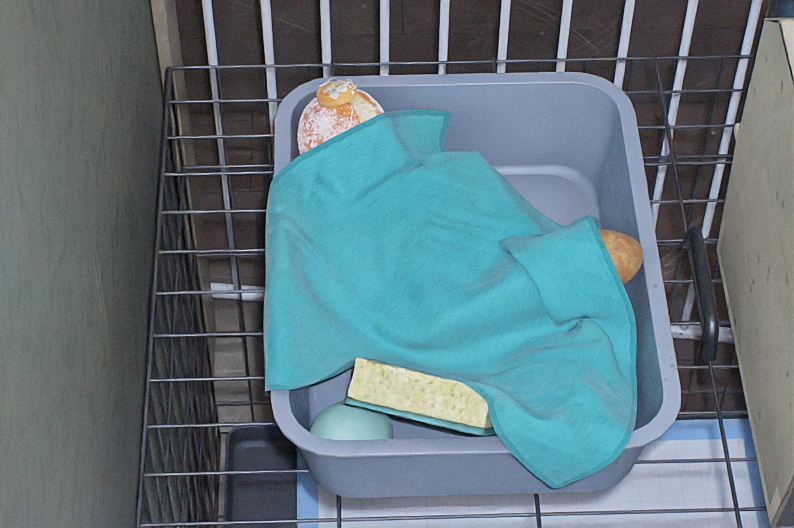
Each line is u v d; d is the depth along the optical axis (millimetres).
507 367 1349
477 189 1434
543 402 1268
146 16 1669
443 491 1321
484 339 1369
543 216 1464
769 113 1281
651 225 1375
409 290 1377
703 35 2569
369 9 2599
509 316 1348
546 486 1320
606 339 1322
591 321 1334
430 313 1359
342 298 1383
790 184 1225
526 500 2045
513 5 2607
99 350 1311
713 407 2155
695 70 2523
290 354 1295
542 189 1526
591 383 1279
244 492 2053
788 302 1238
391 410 1229
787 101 1228
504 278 1337
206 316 2089
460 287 1366
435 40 2559
